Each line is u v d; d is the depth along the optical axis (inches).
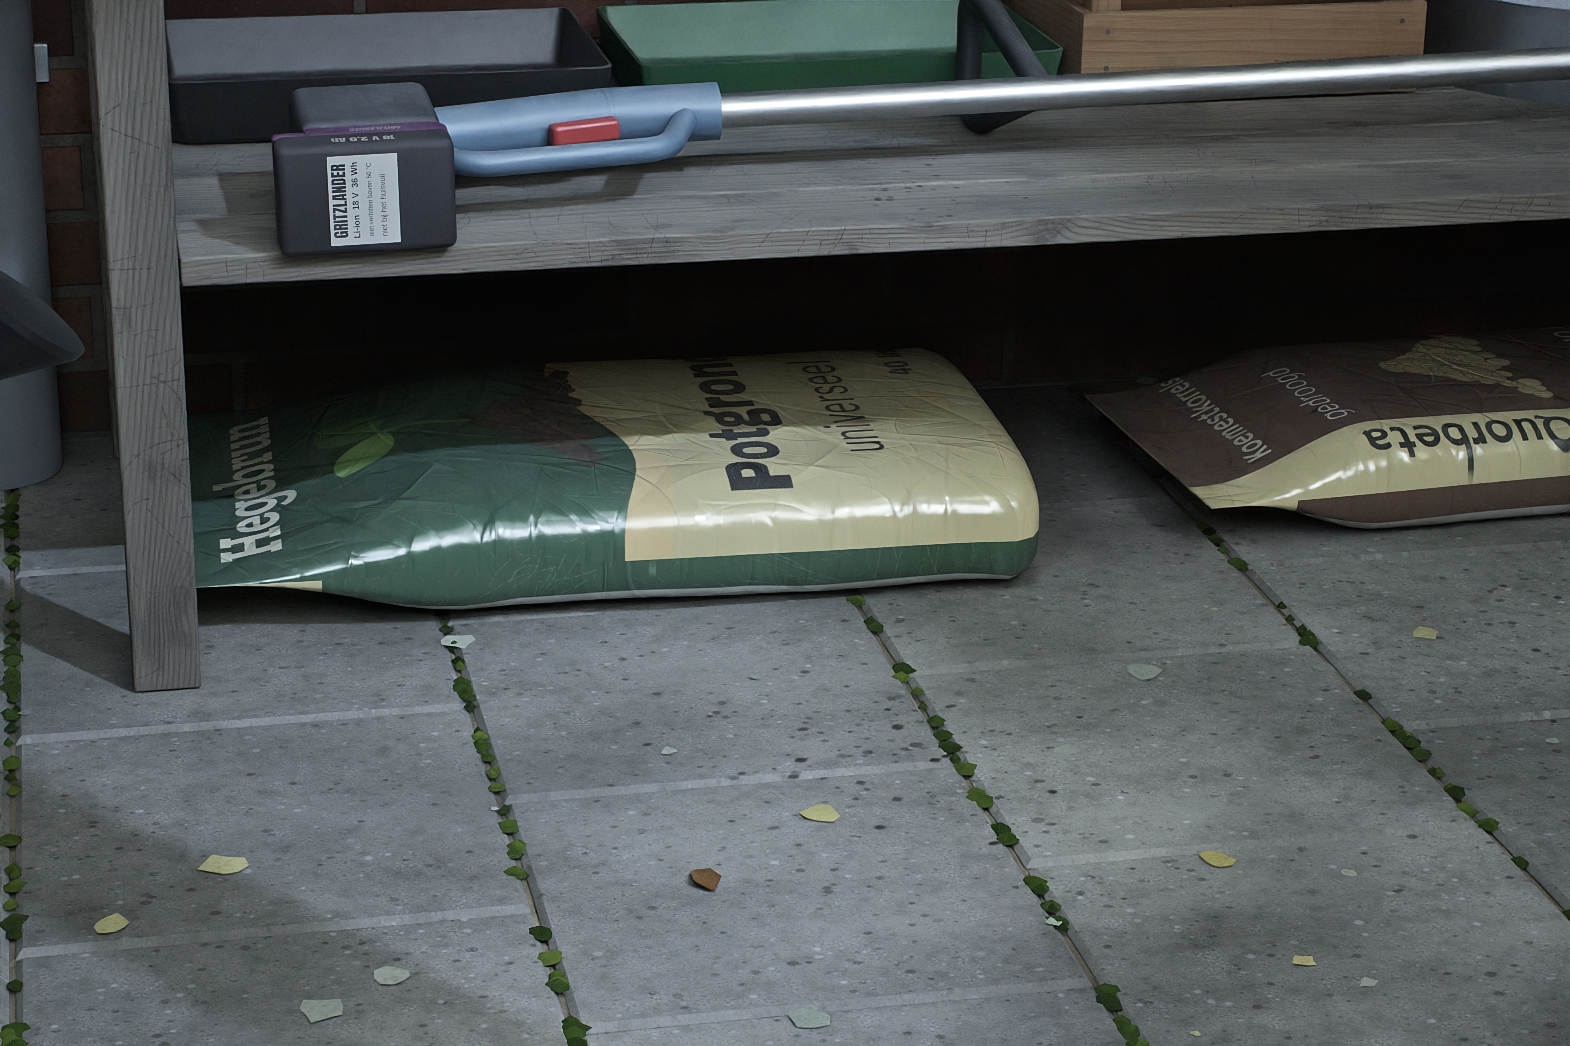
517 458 94.97
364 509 92.92
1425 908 77.54
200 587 95.46
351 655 90.94
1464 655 91.85
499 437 96.66
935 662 90.91
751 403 99.85
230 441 101.38
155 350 85.11
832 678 89.83
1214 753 85.58
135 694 88.28
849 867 79.20
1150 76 94.47
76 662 90.25
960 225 89.03
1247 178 93.59
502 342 109.23
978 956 75.10
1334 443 99.49
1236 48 101.39
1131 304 113.57
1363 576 97.39
